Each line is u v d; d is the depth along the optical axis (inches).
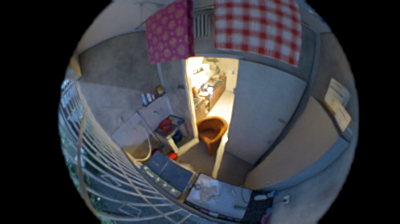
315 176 10.34
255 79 36.55
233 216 23.79
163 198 25.68
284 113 35.09
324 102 11.37
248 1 4.95
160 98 75.09
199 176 40.96
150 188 30.23
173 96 73.92
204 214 23.74
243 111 50.84
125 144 48.39
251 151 64.98
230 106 146.94
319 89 16.77
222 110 138.86
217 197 32.08
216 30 11.17
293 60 8.69
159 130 78.43
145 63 49.07
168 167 48.67
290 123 41.61
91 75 14.66
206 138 79.43
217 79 142.90
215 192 34.03
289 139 25.61
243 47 11.66
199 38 36.72
